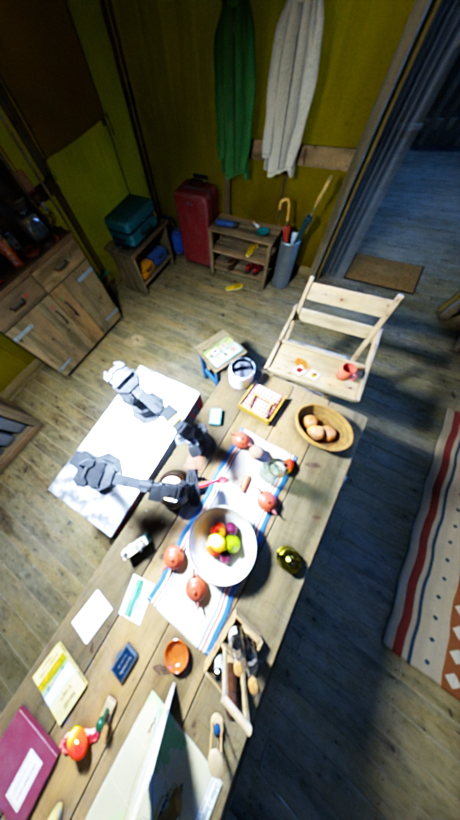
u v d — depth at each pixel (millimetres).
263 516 901
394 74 1243
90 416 2051
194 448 790
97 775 698
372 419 1751
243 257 2222
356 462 1645
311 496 911
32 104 1529
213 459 1013
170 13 1539
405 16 1184
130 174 2244
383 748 1147
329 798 1113
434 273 2224
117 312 2339
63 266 1672
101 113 1831
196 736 700
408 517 1482
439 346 1924
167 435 1113
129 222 1989
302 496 915
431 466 1577
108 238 2340
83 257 1797
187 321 2355
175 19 1544
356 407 1802
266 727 1206
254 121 1683
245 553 829
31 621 1498
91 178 1979
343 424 949
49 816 669
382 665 1248
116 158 2076
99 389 2148
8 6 1334
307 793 1124
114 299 2610
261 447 946
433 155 2916
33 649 1442
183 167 2176
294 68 1320
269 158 1677
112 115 1922
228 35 1356
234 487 956
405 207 2632
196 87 1712
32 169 1565
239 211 2227
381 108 1331
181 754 691
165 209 2640
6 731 744
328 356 1149
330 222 1848
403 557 1407
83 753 684
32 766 710
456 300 1899
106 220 2046
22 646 1454
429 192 2674
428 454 1613
